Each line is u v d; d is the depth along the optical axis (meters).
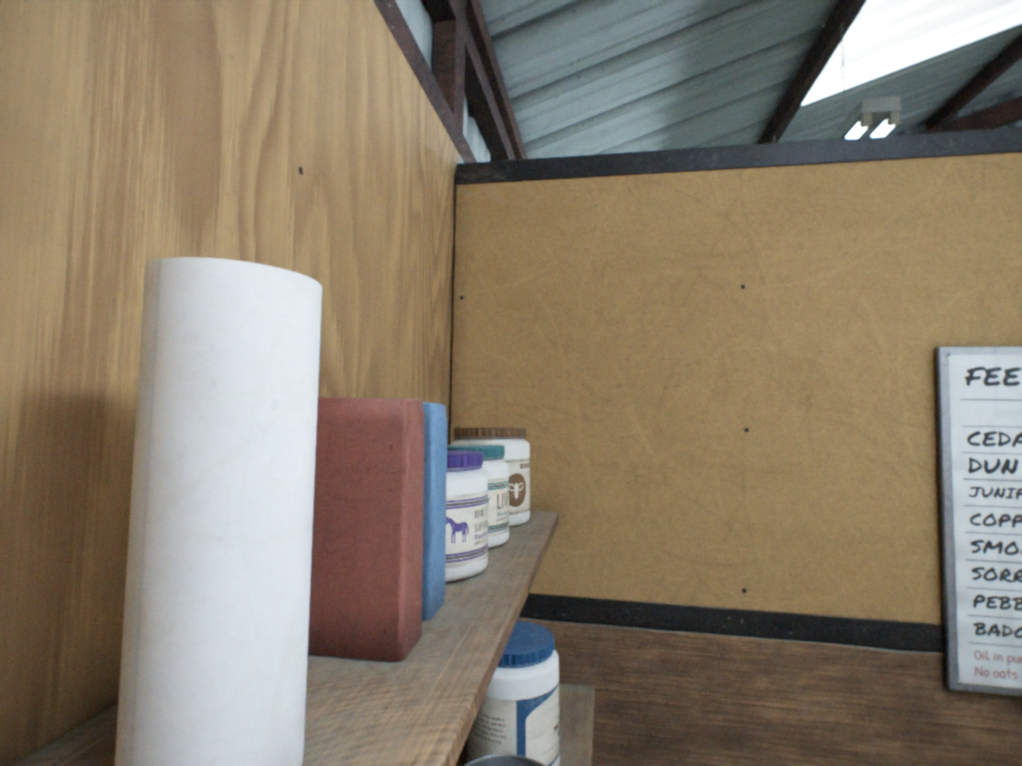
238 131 0.486
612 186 1.112
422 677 0.401
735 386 1.046
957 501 0.953
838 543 0.997
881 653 0.973
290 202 0.567
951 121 3.171
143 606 0.256
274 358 0.277
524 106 1.876
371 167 0.761
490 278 1.144
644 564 1.053
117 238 0.366
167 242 0.408
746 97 2.329
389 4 0.818
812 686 0.989
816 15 1.880
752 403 1.038
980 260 0.986
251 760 0.263
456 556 0.620
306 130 0.596
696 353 1.062
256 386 0.270
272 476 0.274
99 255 0.354
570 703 0.982
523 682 0.757
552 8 1.477
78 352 0.340
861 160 1.030
